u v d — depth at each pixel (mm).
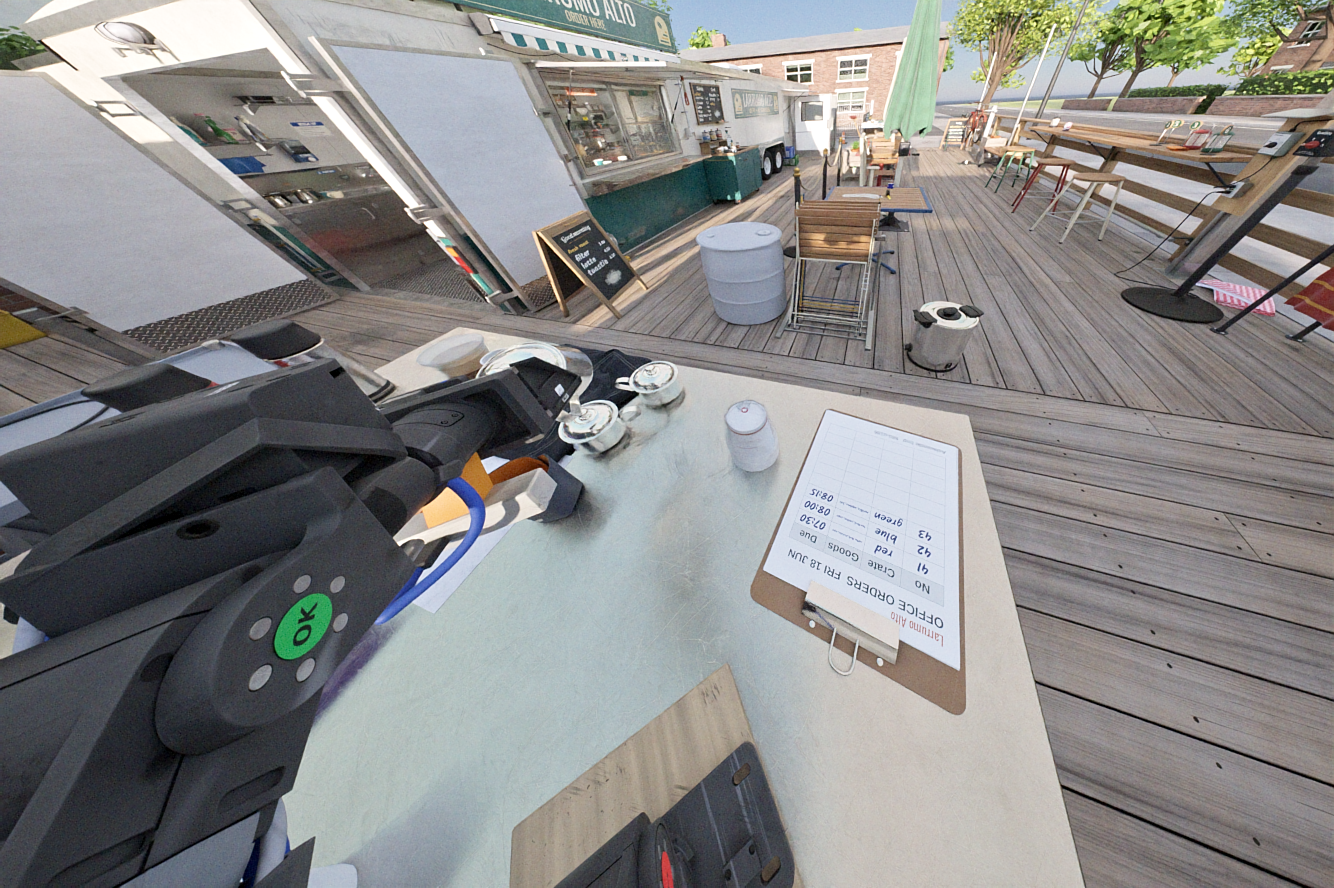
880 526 447
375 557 131
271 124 2638
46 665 81
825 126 8220
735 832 255
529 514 219
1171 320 1908
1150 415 1361
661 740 298
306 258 2614
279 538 120
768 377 1658
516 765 296
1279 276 1897
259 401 128
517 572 423
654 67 2039
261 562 108
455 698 333
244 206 2298
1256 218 1627
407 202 1771
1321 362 1571
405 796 285
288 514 121
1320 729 685
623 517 475
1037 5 10295
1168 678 753
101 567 105
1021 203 4114
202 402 124
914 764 287
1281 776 640
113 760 73
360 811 280
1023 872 245
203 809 80
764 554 426
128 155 1825
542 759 298
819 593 385
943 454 533
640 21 3052
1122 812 628
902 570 403
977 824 262
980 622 363
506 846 263
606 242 2244
